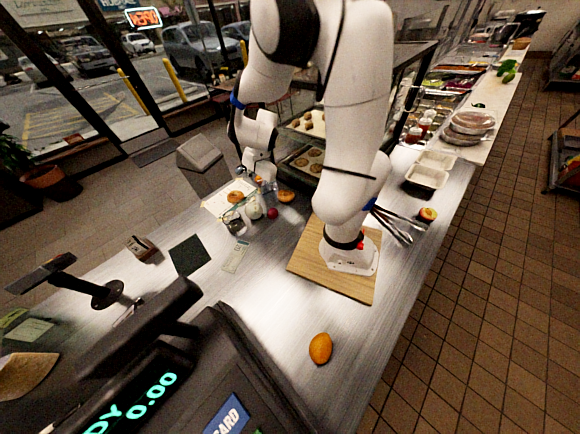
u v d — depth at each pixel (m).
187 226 0.874
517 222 1.682
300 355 0.504
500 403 0.982
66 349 0.576
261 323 0.566
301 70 0.674
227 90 3.121
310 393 0.452
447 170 0.939
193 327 0.385
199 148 1.721
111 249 1.990
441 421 0.963
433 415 0.980
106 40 2.651
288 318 0.567
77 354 0.564
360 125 0.289
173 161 3.154
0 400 0.472
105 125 3.062
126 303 0.655
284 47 0.251
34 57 2.278
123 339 0.252
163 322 0.289
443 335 1.198
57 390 0.510
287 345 0.522
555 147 2.129
